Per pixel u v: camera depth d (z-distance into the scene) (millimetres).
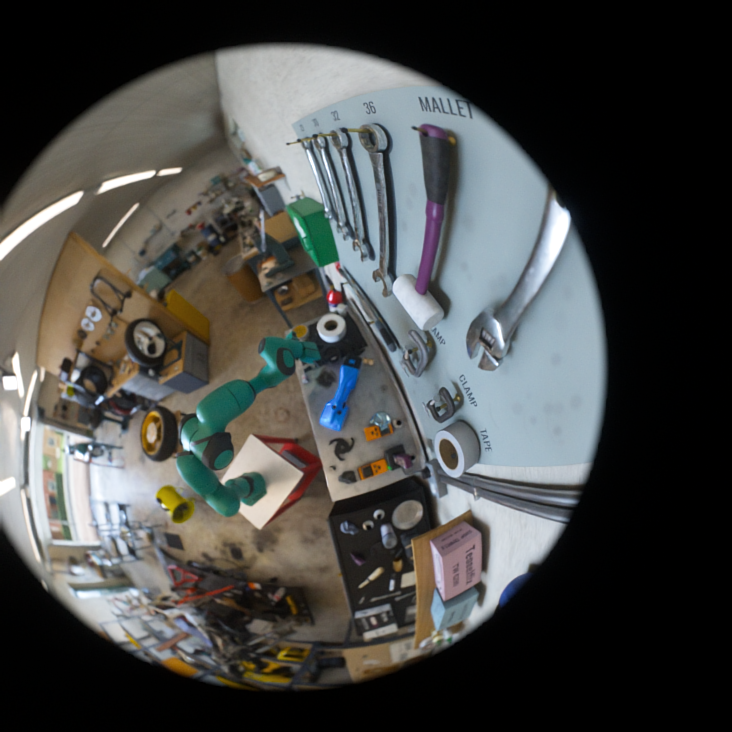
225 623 423
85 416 3901
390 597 314
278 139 422
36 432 1798
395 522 534
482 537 135
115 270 1281
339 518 658
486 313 116
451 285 198
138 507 2159
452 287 198
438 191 88
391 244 311
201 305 3380
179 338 2304
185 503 1706
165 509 1462
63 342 1539
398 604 259
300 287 1827
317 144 230
